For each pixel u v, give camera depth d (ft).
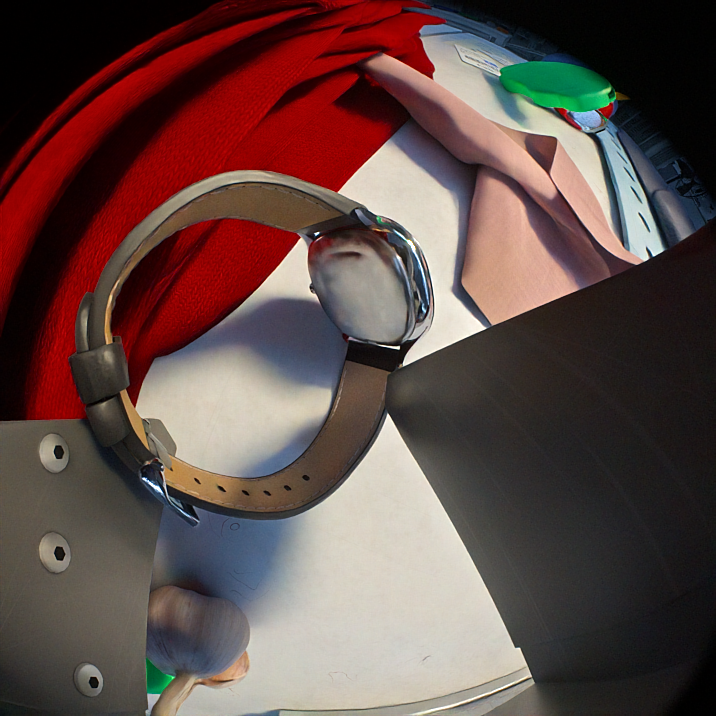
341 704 0.371
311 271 0.229
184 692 0.181
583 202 0.218
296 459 0.285
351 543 0.319
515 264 0.257
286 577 0.324
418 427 0.189
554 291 0.274
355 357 0.273
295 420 0.300
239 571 0.323
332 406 0.295
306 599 0.329
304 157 0.247
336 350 0.291
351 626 0.337
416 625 0.340
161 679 0.223
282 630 0.337
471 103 0.218
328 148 0.244
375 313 0.218
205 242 0.263
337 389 0.291
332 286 0.228
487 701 0.326
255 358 0.291
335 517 0.314
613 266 0.262
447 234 0.273
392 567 0.324
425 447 0.185
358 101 0.224
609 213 0.246
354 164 0.243
